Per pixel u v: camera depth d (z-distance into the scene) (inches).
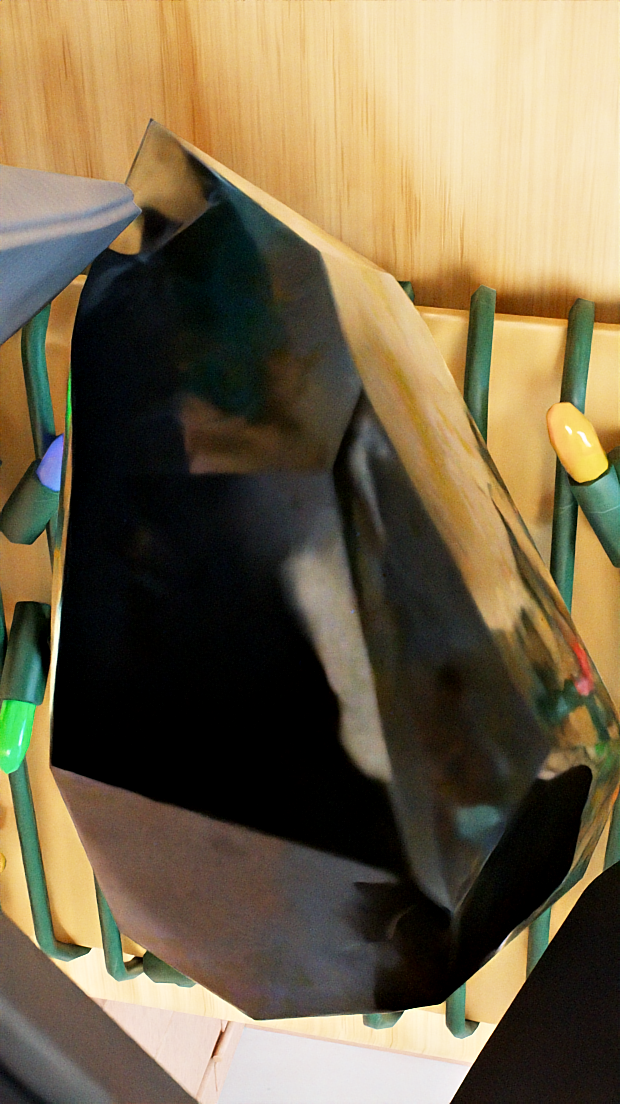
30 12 8.18
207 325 4.41
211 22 7.96
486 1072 4.70
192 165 4.80
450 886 3.88
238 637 4.05
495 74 7.74
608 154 7.80
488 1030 11.26
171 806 4.03
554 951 4.97
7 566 9.24
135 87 8.25
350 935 4.06
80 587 4.18
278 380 4.25
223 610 4.07
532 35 7.60
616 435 7.81
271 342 4.32
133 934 4.44
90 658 4.14
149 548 4.15
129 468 4.21
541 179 7.96
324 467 4.07
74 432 4.31
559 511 7.72
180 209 4.69
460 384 7.88
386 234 8.32
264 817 3.96
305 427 4.15
